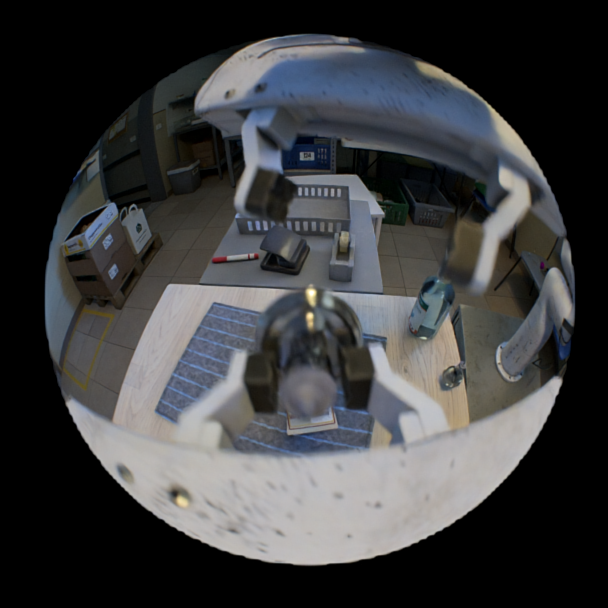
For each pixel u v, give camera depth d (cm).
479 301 156.3
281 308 9.7
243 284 64.0
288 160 184.2
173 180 269.6
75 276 135.1
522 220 168.9
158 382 43.3
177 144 264.2
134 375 43.7
